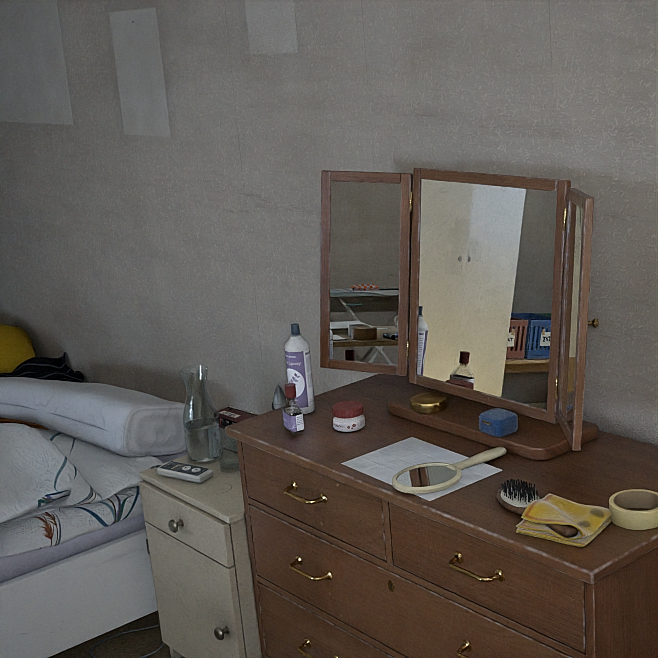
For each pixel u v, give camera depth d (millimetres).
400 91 2490
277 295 3041
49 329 4251
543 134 2209
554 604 1815
